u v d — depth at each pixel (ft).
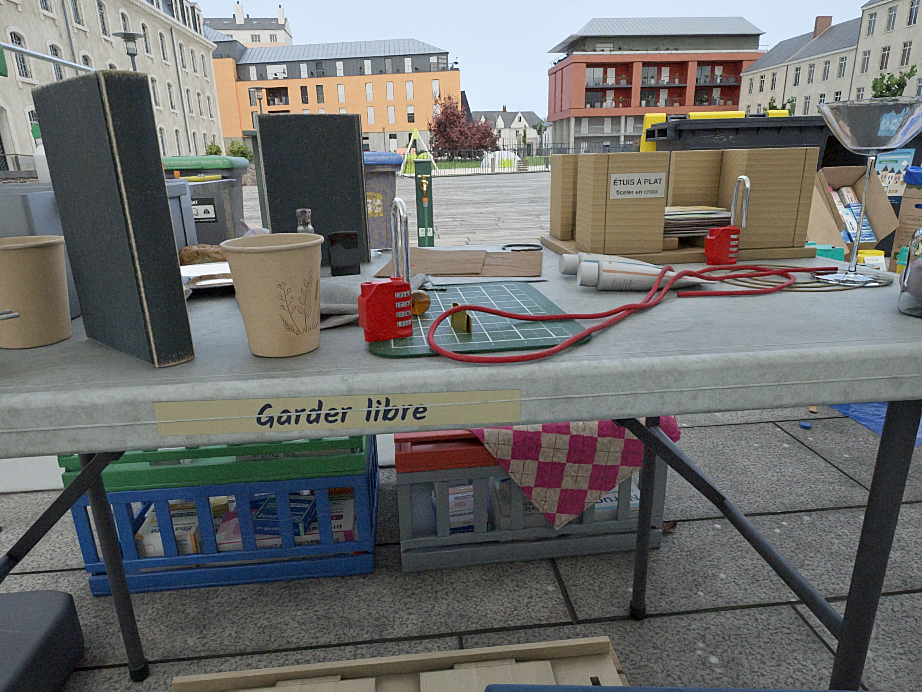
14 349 1.580
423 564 4.314
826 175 13.861
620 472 4.238
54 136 1.437
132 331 1.432
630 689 1.620
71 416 1.262
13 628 3.291
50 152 1.479
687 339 1.507
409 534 4.233
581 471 4.201
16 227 1.681
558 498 4.248
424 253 2.855
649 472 3.510
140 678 3.461
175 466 3.933
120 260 1.372
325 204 2.596
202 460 4.244
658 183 2.427
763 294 1.950
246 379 1.314
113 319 1.490
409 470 4.074
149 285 1.344
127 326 1.444
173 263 1.376
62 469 5.817
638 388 1.367
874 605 1.832
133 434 1.287
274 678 3.068
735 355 1.387
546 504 4.252
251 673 3.059
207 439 1.306
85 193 1.404
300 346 1.459
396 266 1.511
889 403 1.681
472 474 4.137
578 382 1.348
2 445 1.267
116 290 1.432
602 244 2.482
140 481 3.930
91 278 1.516
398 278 1.513
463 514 4.695
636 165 2.398
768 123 14.911
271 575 4.239
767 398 1.406
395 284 1.501
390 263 2.661
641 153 2.386
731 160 3.003
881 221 13.497
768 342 1.466
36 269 1.539
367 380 1.309
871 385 1.422
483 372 1.333
